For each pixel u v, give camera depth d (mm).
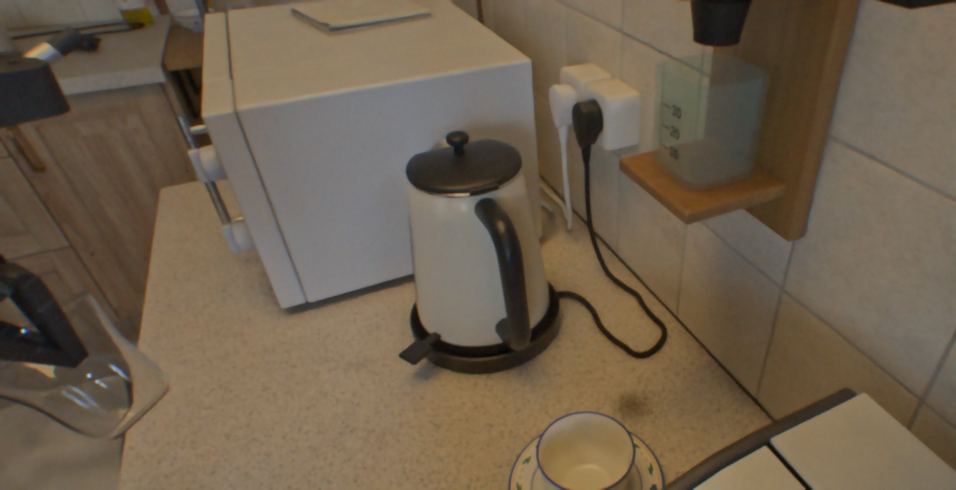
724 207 454
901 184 403
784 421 387
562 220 932
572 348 706
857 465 361
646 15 617
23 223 1633
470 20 859
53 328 333
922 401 441
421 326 700
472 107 713
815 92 423
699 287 679
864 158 424
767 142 482
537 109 974
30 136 1536
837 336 501
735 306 625
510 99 730
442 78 677
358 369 679
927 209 391
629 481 549
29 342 332
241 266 838
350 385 659
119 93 1573
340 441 599
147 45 1703
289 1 2132
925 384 433
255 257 855
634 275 846
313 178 670
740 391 652
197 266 838
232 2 1822
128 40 1743
